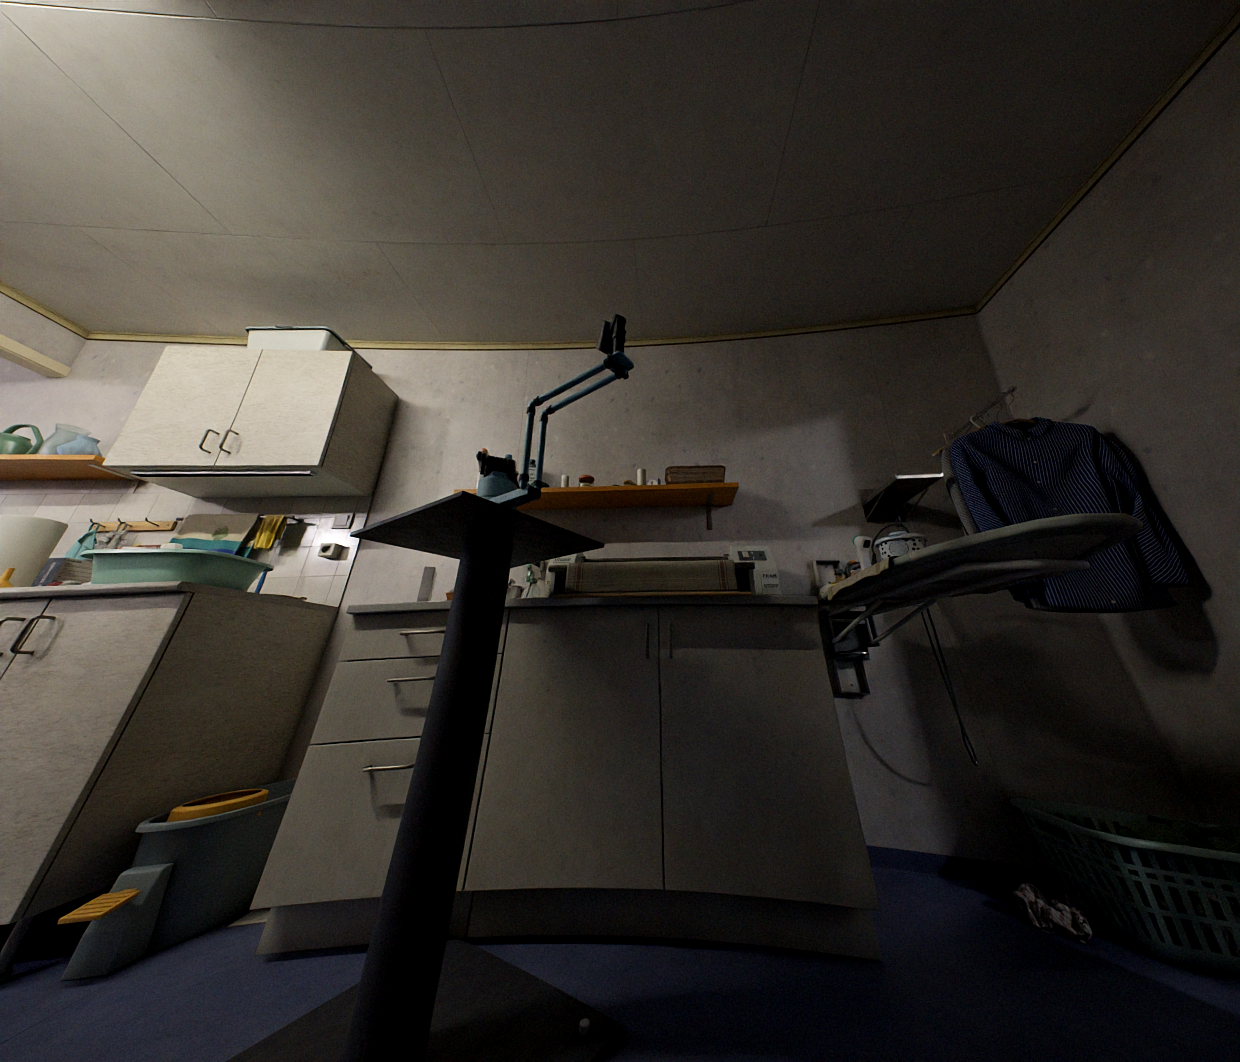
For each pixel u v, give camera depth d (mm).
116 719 1337
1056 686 1718
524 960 1044
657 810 1136
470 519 951
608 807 1146
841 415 2224
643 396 2365
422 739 907
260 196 1930
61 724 1345
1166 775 1616
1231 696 1488
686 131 1650
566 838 1130
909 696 1722
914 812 1594
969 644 1781
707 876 1085
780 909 1114
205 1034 943
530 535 1060
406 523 976
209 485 2128
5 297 2445
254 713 1672
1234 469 1453
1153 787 1605
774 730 1184
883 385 2272
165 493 2285
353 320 2470
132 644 1414
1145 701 1690
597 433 2292
